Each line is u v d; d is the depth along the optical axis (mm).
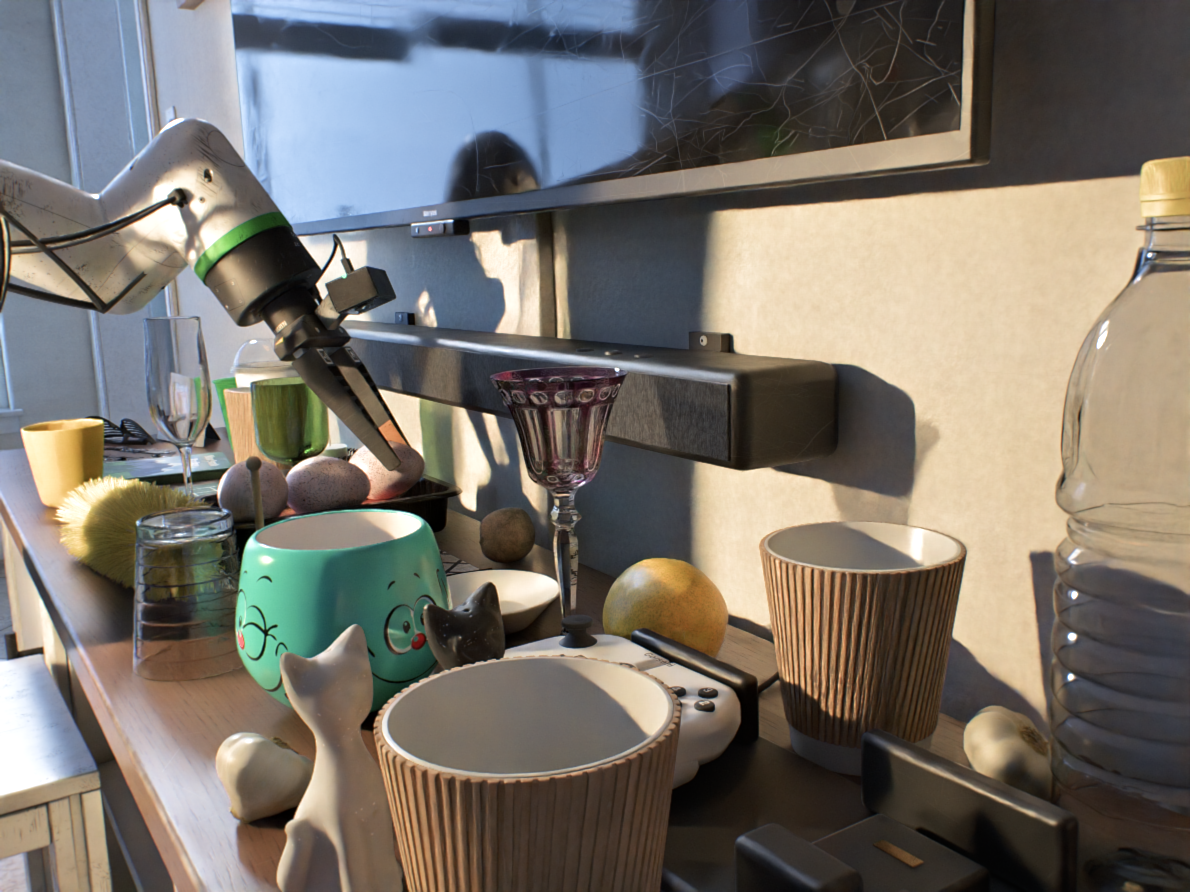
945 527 670
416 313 1317
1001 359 621
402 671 615
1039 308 597
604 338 970
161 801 550
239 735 528
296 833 446
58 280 1060
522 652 598
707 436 694
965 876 411
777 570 545
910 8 527
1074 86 565
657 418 739
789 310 764
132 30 3553
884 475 707
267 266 1042
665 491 918
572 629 601
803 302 751
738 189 651
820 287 736
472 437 1226
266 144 1417
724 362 723
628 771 335
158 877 995
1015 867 420
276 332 1074
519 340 979
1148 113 534
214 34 1910
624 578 681
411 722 389
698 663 575
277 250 1050
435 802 331
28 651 1214
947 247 644
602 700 412
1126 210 549
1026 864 416
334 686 435
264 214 1055
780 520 799
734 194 799
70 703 1218
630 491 964
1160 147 531
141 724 643
